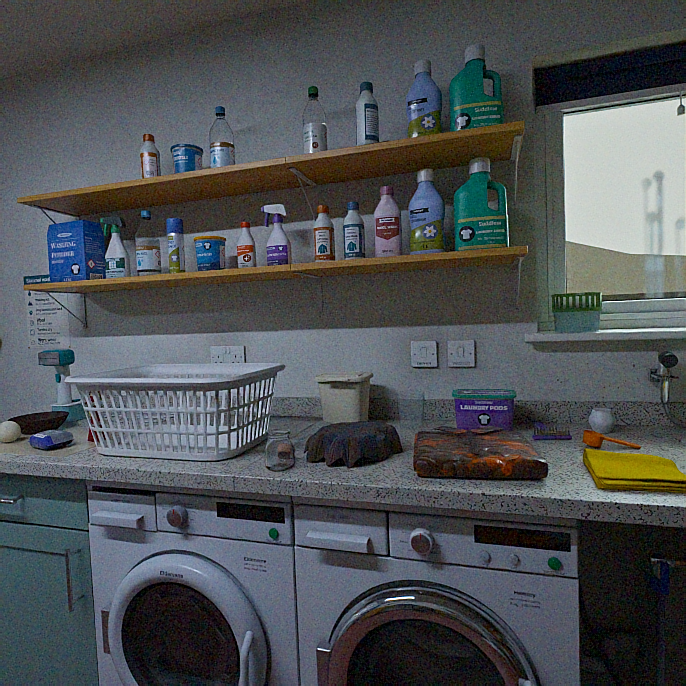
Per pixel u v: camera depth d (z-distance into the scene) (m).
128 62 1.815
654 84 1.398
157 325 1.843
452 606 0.931
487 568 0.946
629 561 1.397
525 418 1.446
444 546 0.963
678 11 1.286
